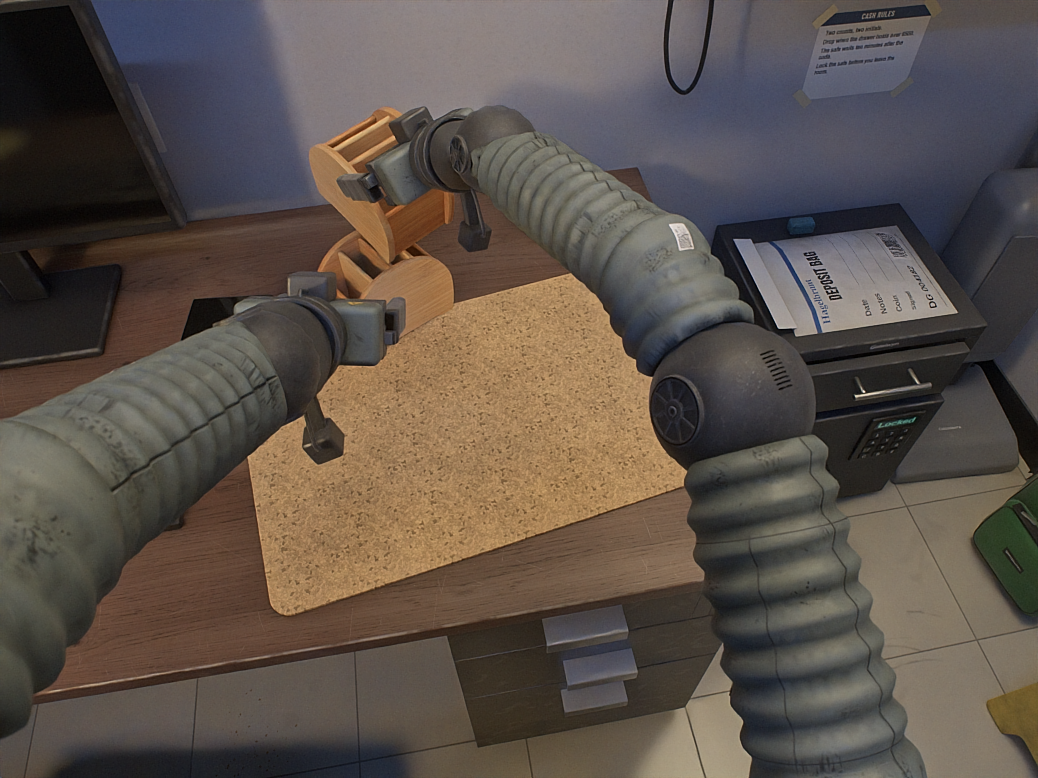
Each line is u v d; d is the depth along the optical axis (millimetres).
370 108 1153
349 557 820
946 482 1716
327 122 1158
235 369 379
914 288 1321
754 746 392
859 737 366
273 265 1106
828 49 1210
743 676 393
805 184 1430
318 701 1437
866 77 1263
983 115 1372
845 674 375
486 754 1379
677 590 813
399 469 887
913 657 1476
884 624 1517
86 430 274
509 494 866
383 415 935
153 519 293
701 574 809
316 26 1041
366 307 585
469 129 601
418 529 840
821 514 395
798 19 1160
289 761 1373
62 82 789
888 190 1480
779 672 378
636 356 459
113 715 1422
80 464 255
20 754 1379
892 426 1436
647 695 1258
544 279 1082
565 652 1004
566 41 1124
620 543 832
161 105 1089
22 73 773
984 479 1719
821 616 376
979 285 1446
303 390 458
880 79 1271
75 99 805
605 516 853
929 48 1240
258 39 1040
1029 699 1331
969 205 1554
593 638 876
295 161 1201
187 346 378
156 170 892
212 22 1011
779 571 385
